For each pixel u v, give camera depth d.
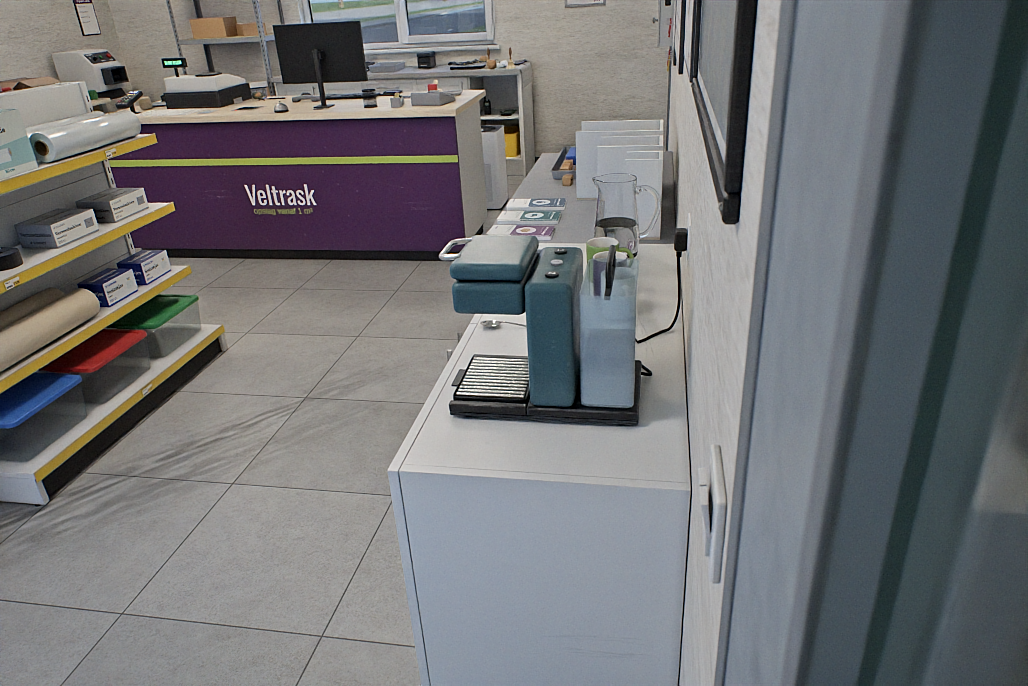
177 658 1.912
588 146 2.681
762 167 0.455
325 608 2.040
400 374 3.259
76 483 2.641
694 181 1.306
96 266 3.194
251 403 3.096
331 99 4.714
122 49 7.097
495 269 1.142
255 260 4.784
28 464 2.514
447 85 6.192
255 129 4.369
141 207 3.148
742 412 0.430
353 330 3.711
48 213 2.840
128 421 2.935
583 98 6.534
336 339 3.625
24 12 6.014
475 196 4.747
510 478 1.104
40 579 2.205
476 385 1.297
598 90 6.481
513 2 6.287
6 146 2.465
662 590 1.148
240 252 4.815
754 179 0.491
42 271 2.579
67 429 2.710
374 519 2.373
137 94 4.569
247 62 6.934
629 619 1.187
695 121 1.346
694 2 1.245
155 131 4.491
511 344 1.512
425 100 4.208
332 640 1.938
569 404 1.211
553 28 6.322
